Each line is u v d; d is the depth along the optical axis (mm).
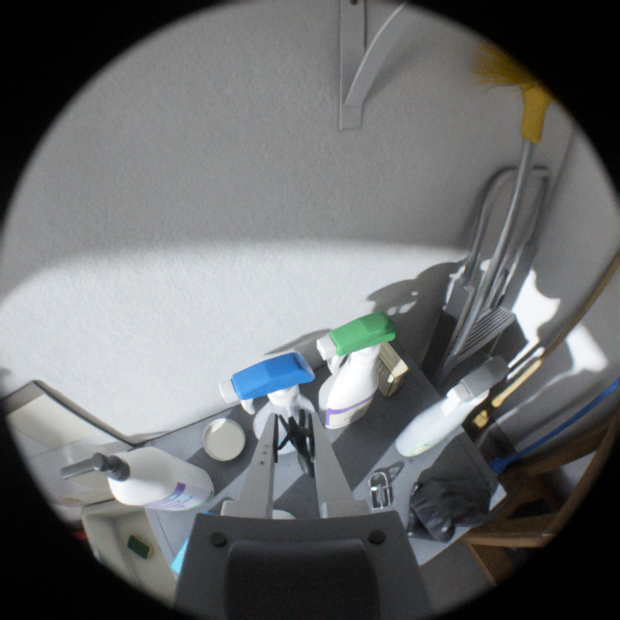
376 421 509
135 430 434
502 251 347
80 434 347
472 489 370
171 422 472
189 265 274
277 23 133
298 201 284
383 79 208
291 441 182
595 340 591
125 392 352
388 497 416
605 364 559
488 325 784
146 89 133
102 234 197
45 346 224
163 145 176
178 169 198
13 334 184
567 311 686
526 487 841
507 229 322
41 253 165
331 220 324
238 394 270
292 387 318
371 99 223
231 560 54
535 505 676
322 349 299
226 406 523
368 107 230
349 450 477
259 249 305
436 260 508
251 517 97
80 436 351
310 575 51
